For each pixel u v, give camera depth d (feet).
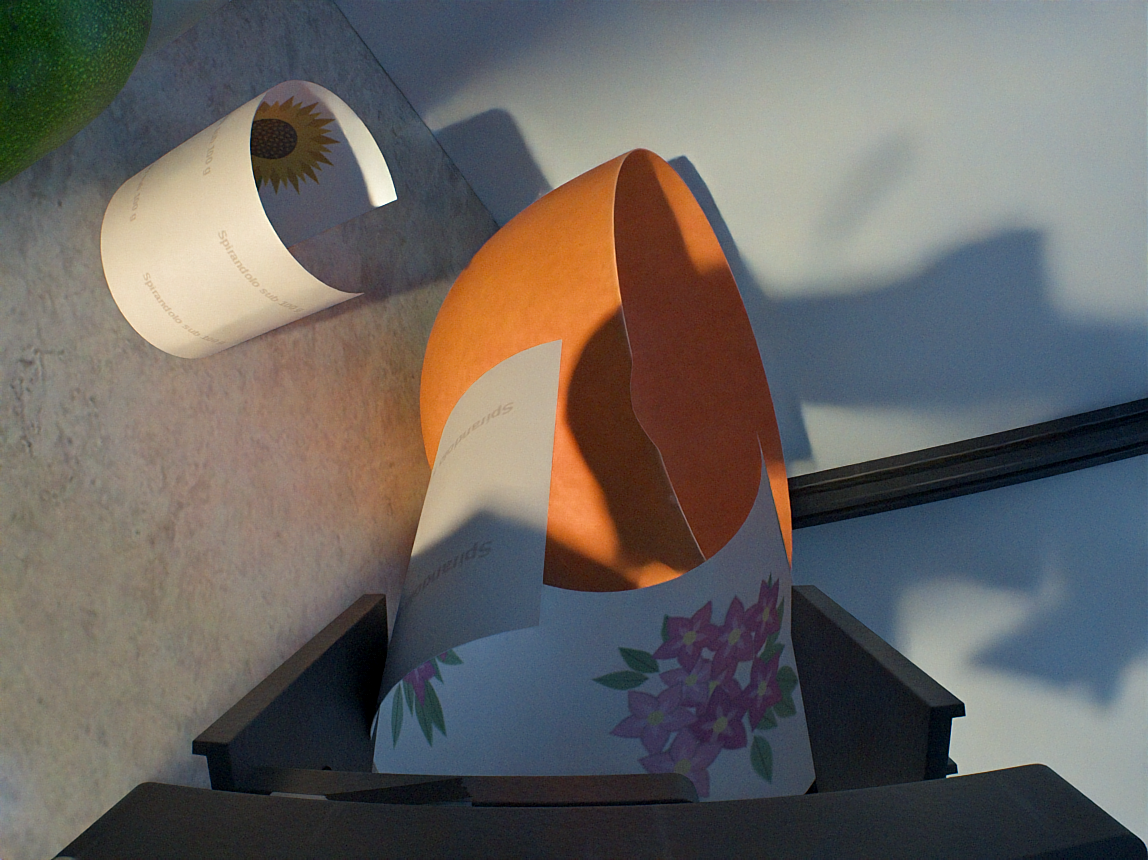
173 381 1.025
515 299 1.175
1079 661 2.140
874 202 1.862
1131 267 1.917
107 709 0.820
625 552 1.154
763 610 0.659
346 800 0.273
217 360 1.106
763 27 1.529
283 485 1.180
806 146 1.755
